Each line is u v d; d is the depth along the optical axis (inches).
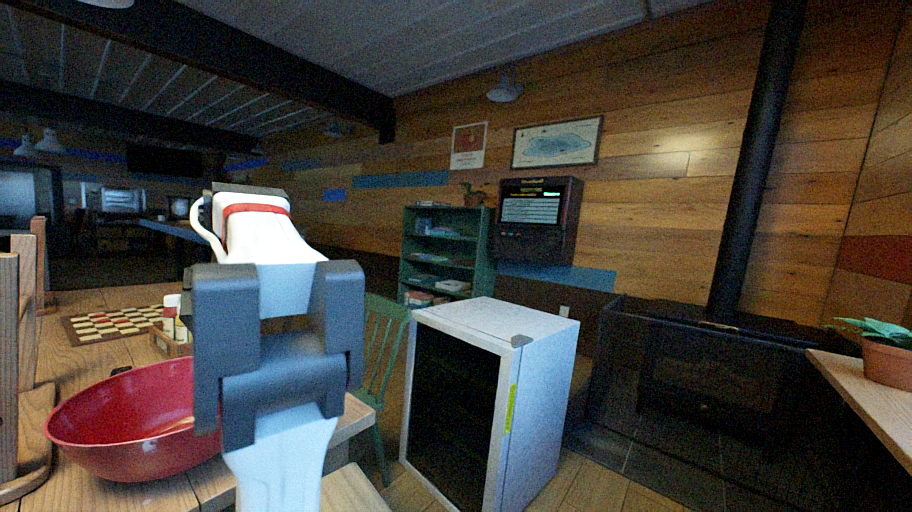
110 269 187.47
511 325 43.63
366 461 51.67
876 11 62.44
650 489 49.36
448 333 42.18
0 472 17.43
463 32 96.63
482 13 87.41
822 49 67.00
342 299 7.96
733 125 76.30
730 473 51.37
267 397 7.04
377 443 44.89
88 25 78.17
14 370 17.02
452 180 131.07
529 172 109.64
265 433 7.42
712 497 48.47
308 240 209.28
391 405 67.62
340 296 7.92
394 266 156.38
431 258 125.34
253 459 7.21
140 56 125.05
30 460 19.28
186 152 281.61
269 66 109.29
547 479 48.59
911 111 51.04
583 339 100.78
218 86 150.81
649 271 88.58
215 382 6.41
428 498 45.47
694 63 80.36
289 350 7.67
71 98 174.07
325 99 126.22
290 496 7.92
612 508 45.64
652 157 86.92
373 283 167.51
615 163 92.72
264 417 7.99
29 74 149.55
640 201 89.19
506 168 115.15
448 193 132.65
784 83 57.36
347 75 130.86
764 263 74.02
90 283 152.88
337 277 7.89
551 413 45.36
